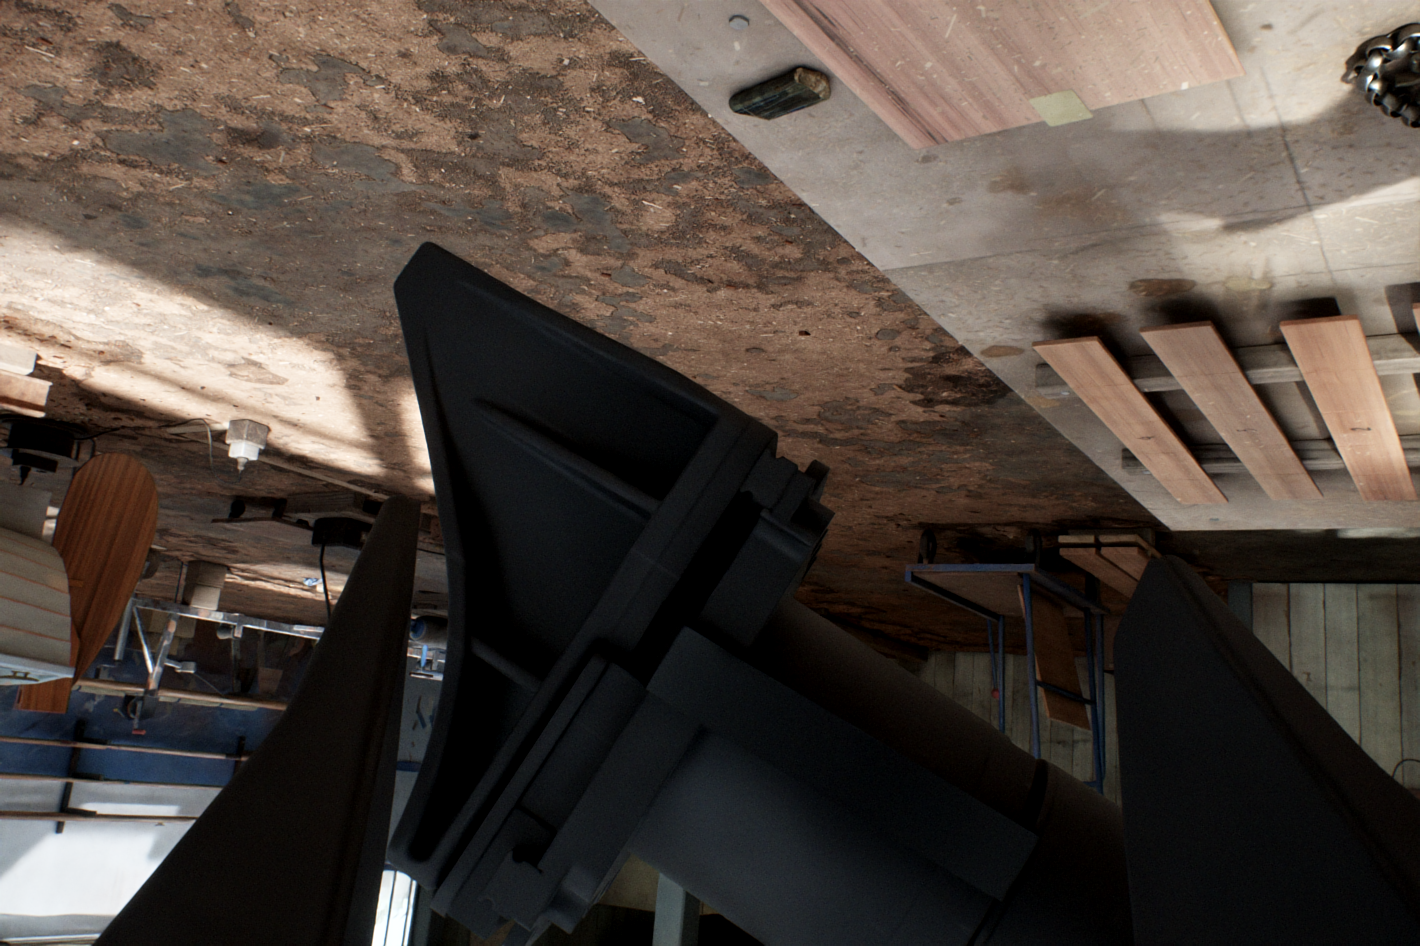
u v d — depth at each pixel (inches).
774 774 8.99
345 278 131.48
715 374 150.27
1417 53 23.85
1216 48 23.76
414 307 10.62
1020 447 168.34
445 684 9.37
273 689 475.73
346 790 3.45
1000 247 33.68
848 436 170.72
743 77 26.84
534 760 8.88
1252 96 25.96
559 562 10.04
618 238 115.13
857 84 25.90
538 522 10.12
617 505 10.10
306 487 237.53
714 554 10.84
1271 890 4.38
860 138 28.83
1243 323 37.25
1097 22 23.29
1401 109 25.32
